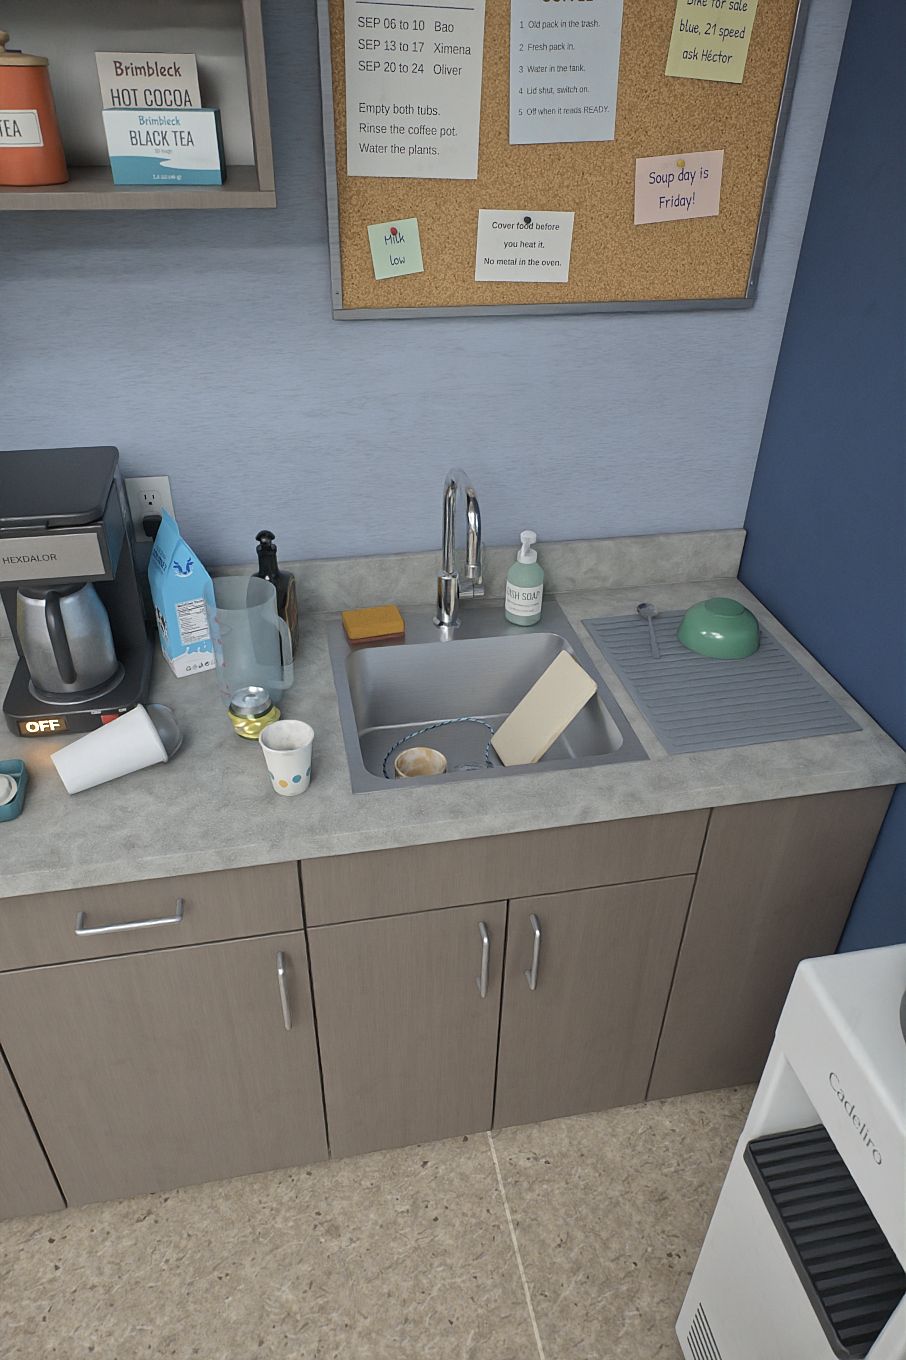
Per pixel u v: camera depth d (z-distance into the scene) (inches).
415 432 62.08
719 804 52.18
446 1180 68.66
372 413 60.81
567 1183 68.61
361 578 66.09
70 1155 59.42
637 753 53.64
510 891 53.76
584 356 61.47
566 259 57.02
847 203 55.19
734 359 63.64
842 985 38.99
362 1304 61.75
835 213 56.41
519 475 65.28
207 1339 59.93
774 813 54.51
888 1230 35.35
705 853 55.27
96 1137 58.91
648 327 61.24
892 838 56.77
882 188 52.04
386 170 52.46
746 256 59.18
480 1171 69.25
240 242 53.78
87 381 56.31
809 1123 46.58
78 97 47.98
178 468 60.31
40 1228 65.42
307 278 55.54
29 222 51.20
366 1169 69.25
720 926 59.48
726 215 57.54
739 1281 49.23
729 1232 49.90
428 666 64.42
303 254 54.77
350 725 55.47
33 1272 63.06
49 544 47.83
